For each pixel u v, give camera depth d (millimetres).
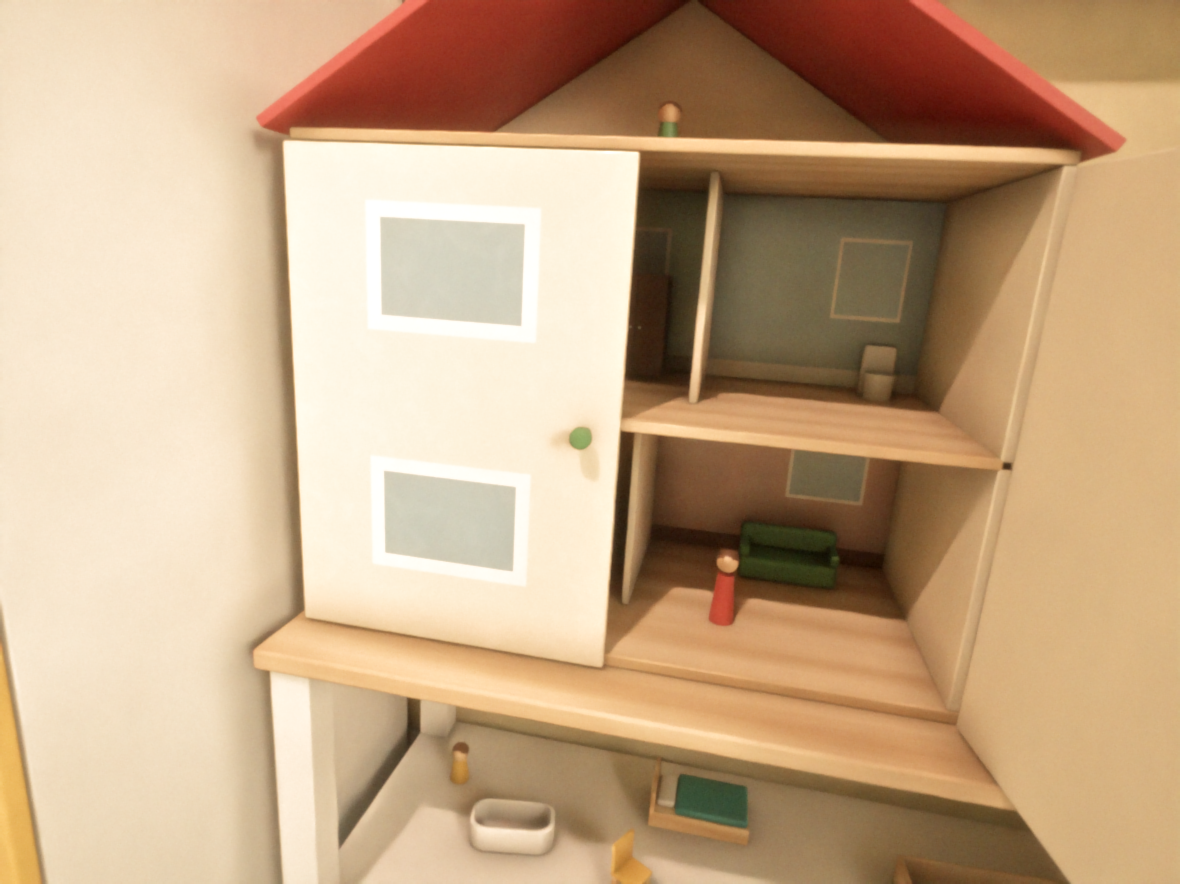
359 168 572
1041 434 494
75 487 478
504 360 585
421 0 522
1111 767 408
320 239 593
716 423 595
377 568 658
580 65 784
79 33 446
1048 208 498
